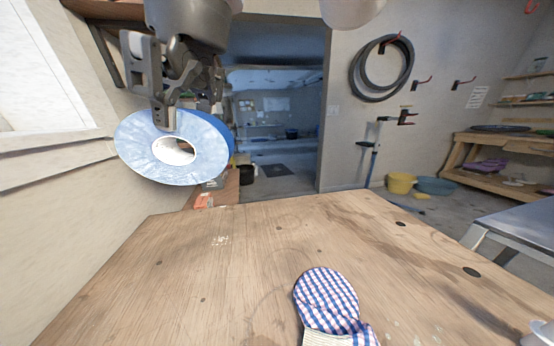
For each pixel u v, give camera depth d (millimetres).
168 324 195
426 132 1902
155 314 206
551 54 1531
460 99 1784
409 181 1809
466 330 181
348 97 1535
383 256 276
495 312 196
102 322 199
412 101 1683
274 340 178
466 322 188
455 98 1766
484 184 1749
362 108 1612
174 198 581
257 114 6163
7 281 177
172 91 167
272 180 2475
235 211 422
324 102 1556
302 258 278
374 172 2032
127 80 144
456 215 1518
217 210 429
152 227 371
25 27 228
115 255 298
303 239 320
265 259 279
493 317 191
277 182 2395
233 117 2407
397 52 1435
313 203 446
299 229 348
